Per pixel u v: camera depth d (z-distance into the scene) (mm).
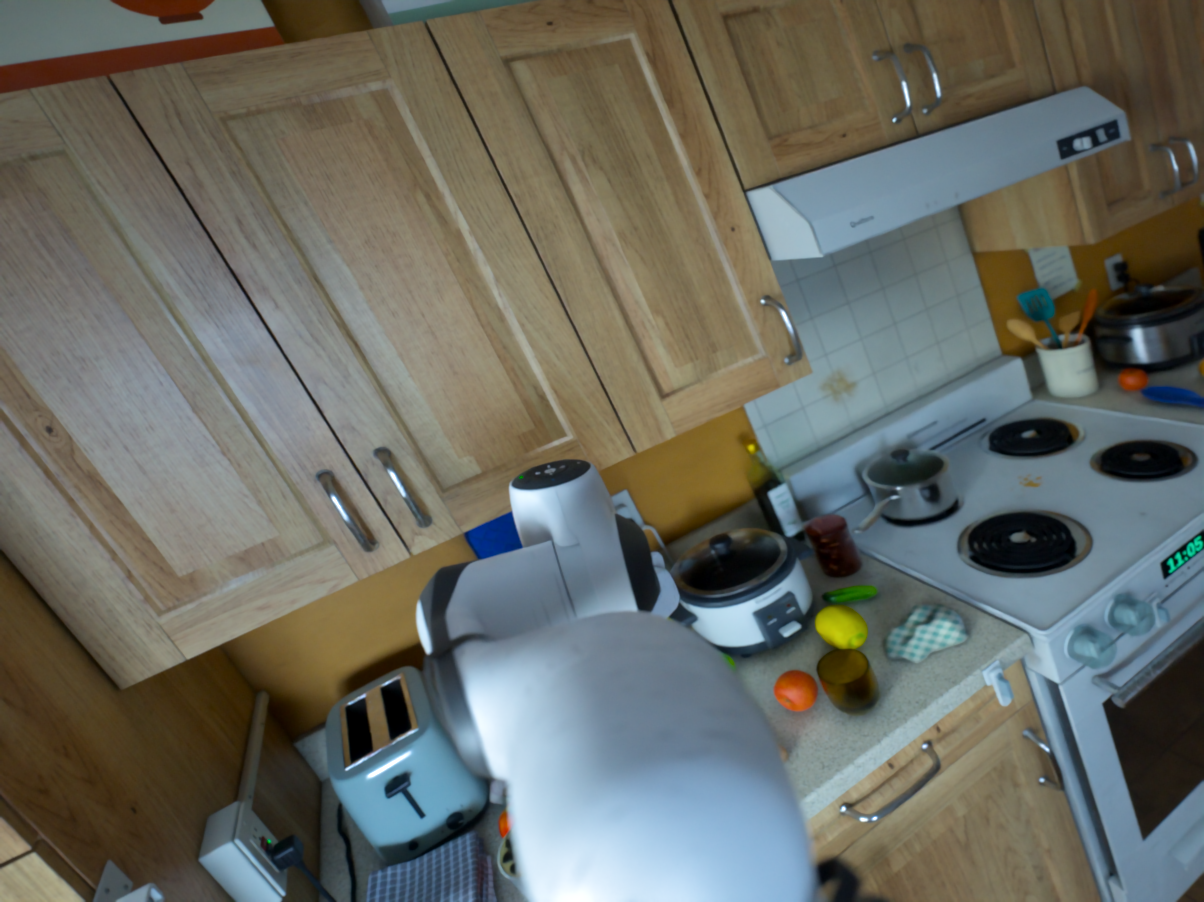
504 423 994
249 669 1179
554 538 559
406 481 943
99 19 774
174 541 834
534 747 267
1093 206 1498
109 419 795
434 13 942
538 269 991
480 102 933
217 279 825
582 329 1029
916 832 1073
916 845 1071
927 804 1066
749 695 303
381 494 930
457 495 975
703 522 1541
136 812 735
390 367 924
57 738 688
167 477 825
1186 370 1763
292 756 1178
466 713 348
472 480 984
